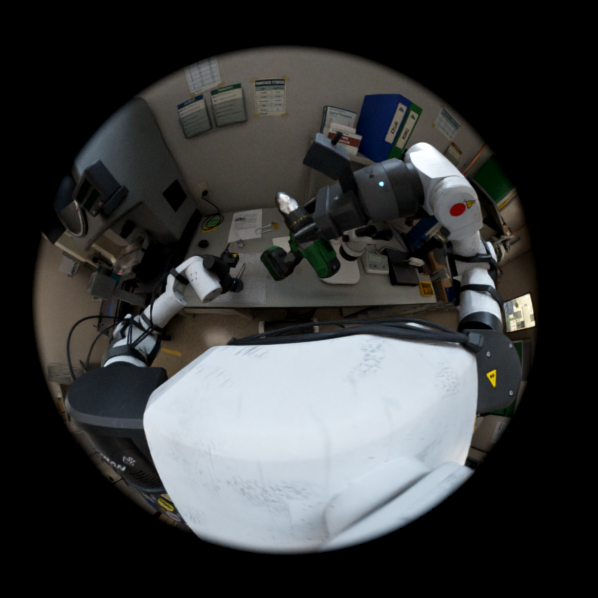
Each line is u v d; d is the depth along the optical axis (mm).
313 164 94
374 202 113
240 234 698
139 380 63
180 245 586
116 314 538
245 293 591
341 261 605
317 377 52
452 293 527
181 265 256
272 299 585
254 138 329
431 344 52
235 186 606
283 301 583
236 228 714
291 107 178
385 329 69
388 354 56
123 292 330
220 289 304
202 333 1350
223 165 449
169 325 1358
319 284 608
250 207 791
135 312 840
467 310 85
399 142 138
